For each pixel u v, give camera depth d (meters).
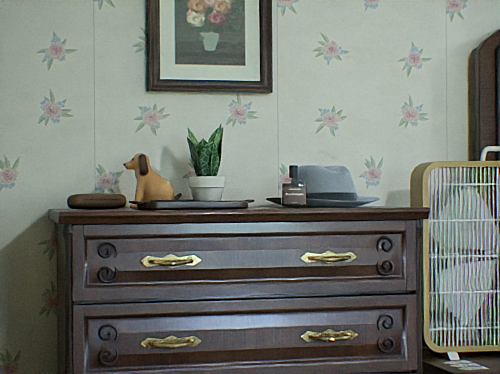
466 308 2.978
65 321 2.461
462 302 2.970
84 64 2.939
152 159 2.983
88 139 2.941
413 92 3.171
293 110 3.082
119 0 2.963
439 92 3.191
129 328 2.491
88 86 2.941
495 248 2.976
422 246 2.908
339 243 2.615
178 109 3.001
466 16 3.213
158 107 2.988
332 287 2.606
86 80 2.940
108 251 2.472
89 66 2.942
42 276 2.909
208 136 3.022
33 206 2.904
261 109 3.059
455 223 2.965
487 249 2.993
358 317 2.627
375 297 2.633
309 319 2.597
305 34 3.092
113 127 2.957
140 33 2.977
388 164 3.151
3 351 2.884
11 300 2.889
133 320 2.497
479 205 2.956
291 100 3.081
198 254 2.528
